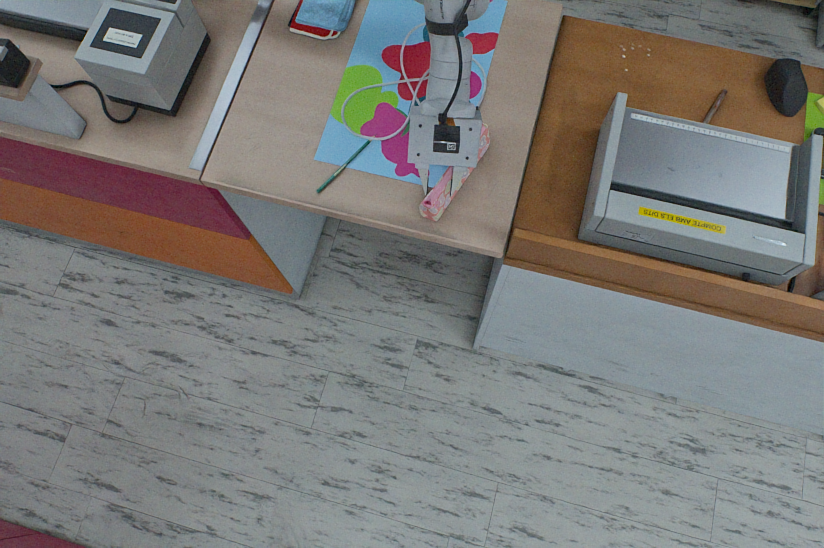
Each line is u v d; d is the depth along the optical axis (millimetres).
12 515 1942
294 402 2024
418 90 1276
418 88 1266
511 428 1976
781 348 1237
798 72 1219
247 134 1258
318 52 1315
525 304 1426
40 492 1961
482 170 1215
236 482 1952
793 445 1930
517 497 1910
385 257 2174
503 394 2010
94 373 2077
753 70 1301
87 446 2002
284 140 1251
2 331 2134
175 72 1229
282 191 1215
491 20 1325
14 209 1955
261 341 2092
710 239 1051
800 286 1151
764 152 1143
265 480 1951
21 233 2249
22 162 1453
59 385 2068
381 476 1943
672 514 1880
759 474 1907
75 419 2031
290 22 1332
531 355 1912
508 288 1348
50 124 1228
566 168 1243
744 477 1906
